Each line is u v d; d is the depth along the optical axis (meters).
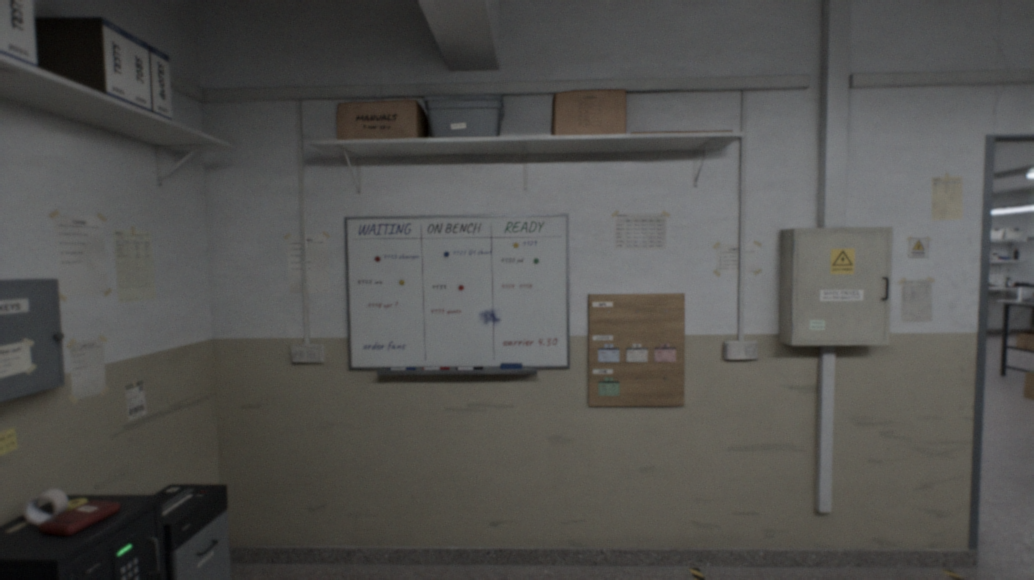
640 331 2.624
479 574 2.648
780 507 2.676
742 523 2.687
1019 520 3.122
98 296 2.005
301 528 2.761
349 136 2.344
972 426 2.621
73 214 1.899
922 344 2.603
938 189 2.553
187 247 2.522
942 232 2.566
